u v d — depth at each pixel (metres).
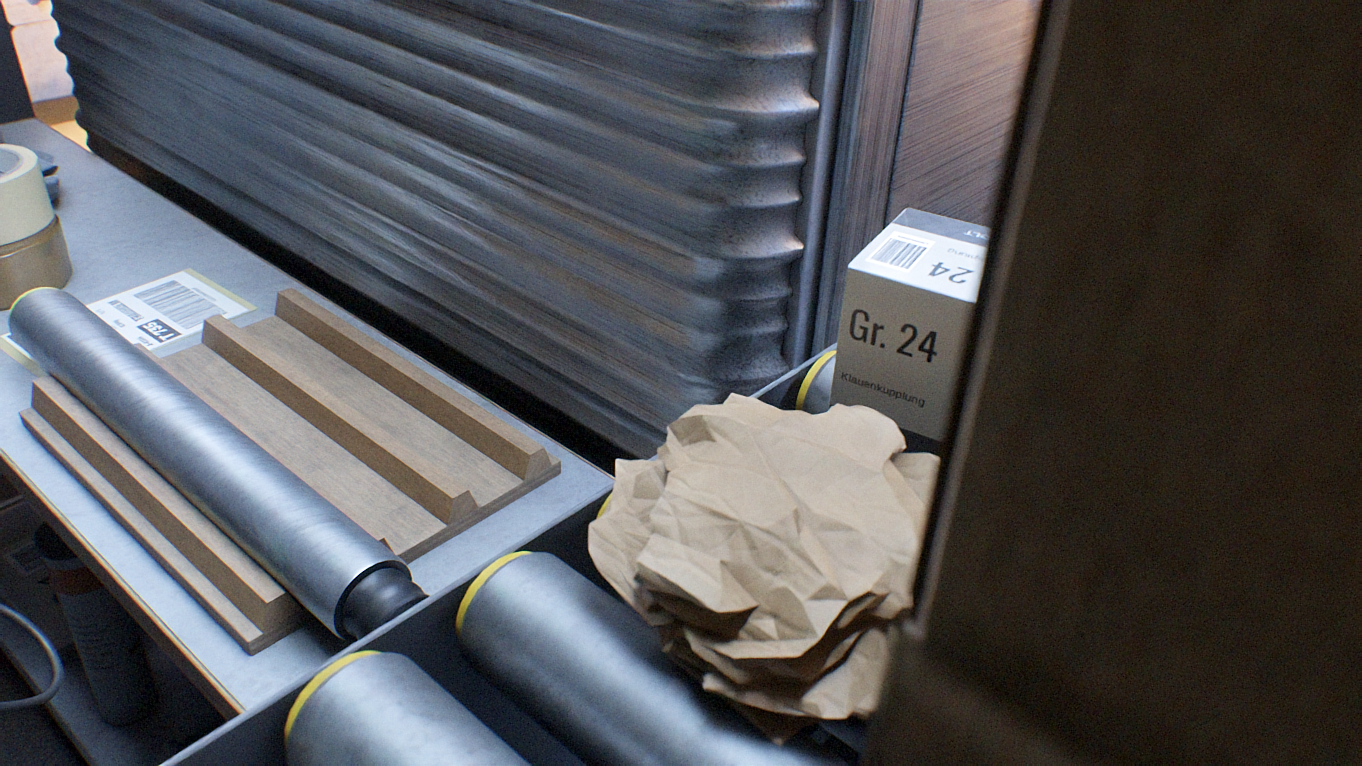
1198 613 0.123
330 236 0.914
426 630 0.388
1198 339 0.111
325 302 0.899
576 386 0.757
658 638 0.361
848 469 0.351
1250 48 0.098
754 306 0.637
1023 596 0.140
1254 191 0.102
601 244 0.677
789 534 0.327
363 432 0.699
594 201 0.660
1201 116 0.103
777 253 0.616
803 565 0.320
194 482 0.621
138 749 1.058
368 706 0.329
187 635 0.587
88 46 1.114
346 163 0.846
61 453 0.696
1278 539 0.114
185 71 0.984
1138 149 0.108
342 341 0.802
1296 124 0.098
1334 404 0.105
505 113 0.693
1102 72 0.107
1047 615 0.138
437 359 0.871
